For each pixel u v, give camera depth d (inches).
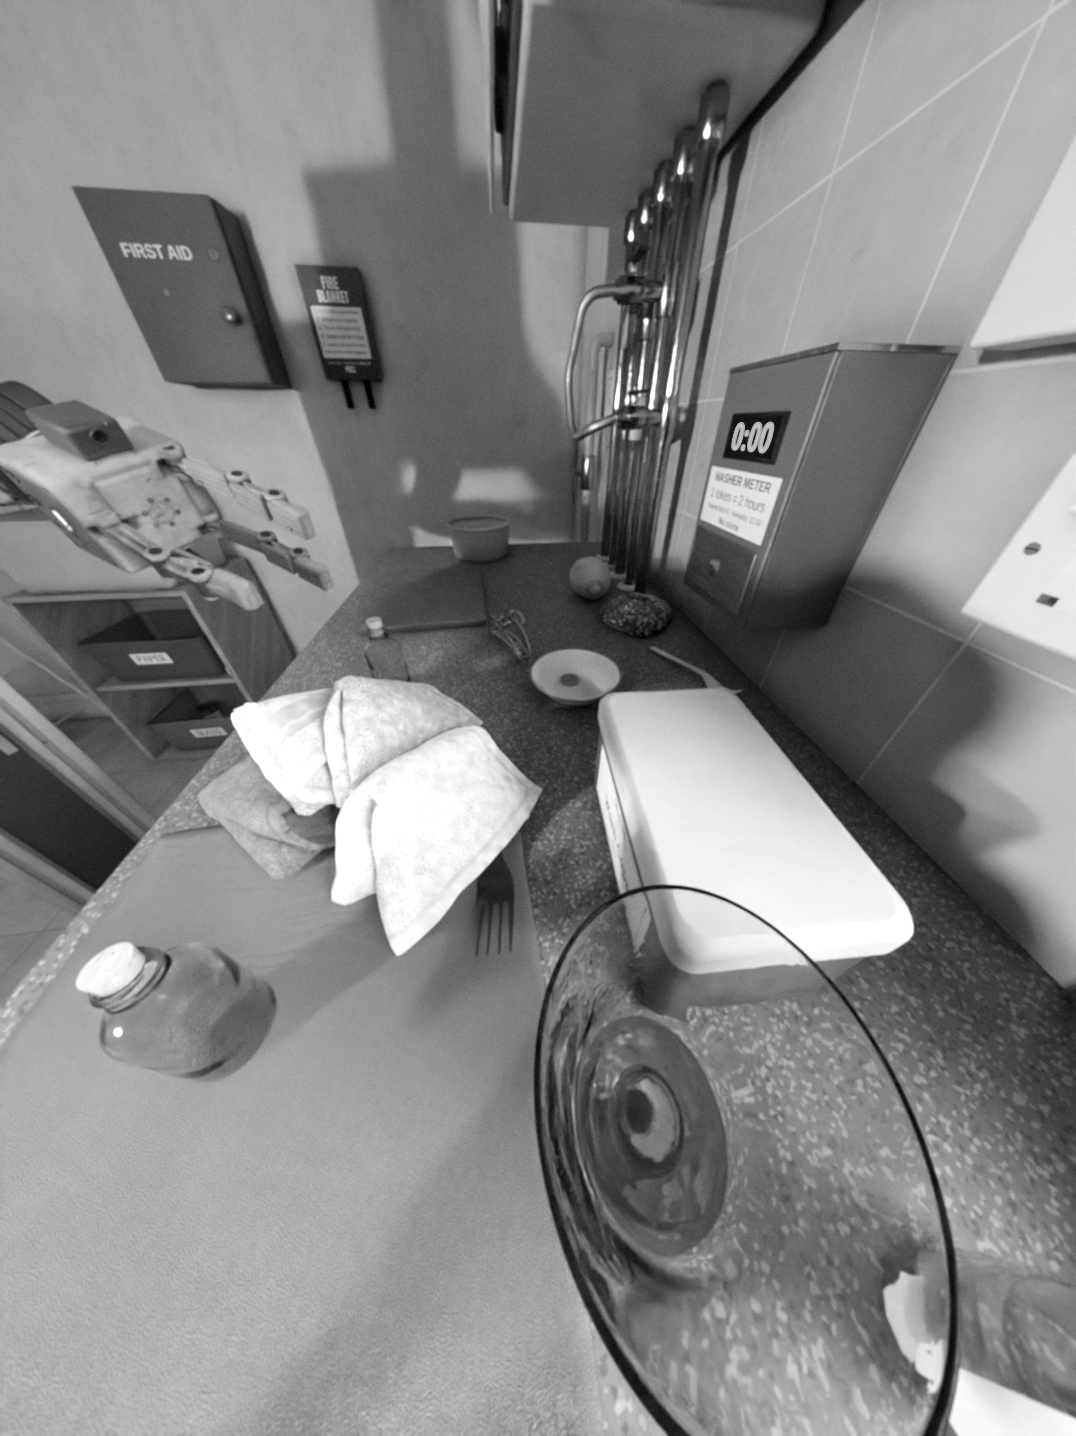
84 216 37.18
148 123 34.63
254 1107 6.82
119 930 9.19
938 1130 6.64
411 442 51.64
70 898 24.96
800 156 13.48
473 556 33.75
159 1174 6.21
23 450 9.70
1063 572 6.91
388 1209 5.94
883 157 10.75
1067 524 6.82
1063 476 6.82
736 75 13.78
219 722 58.61
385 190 38.68
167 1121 6.68
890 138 10.54
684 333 18.15
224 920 9.39
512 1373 4.91
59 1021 7.78
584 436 20.97
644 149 17.48
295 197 38.19
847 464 10.56
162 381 44.84
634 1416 4.71
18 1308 5.26
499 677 18.53
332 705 11.60
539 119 15.79
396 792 8.85
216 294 38.12
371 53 34.04
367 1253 5.62
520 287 44.15
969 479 9.33
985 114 8.55
